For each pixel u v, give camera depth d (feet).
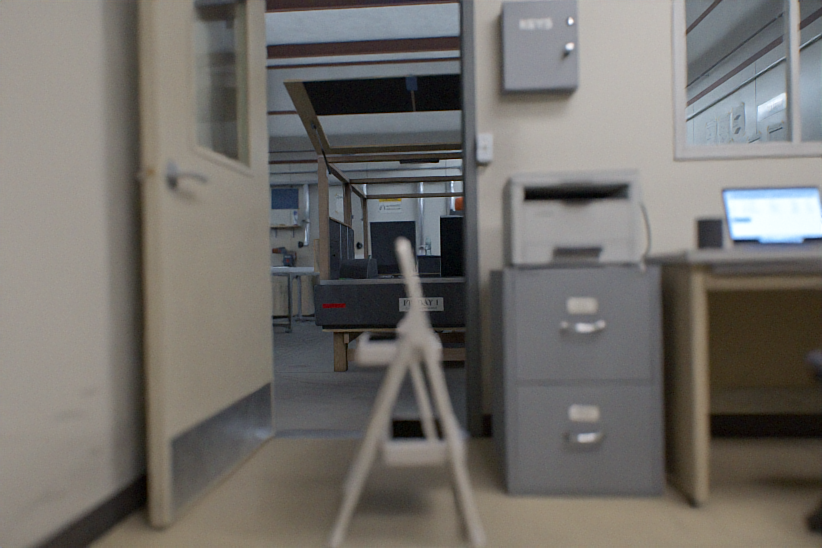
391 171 29.092
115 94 5.455
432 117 28.949
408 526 5.214
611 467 5.767
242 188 7.143
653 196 7.771
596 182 5.935
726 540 4.829
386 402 4.819
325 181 13.317
